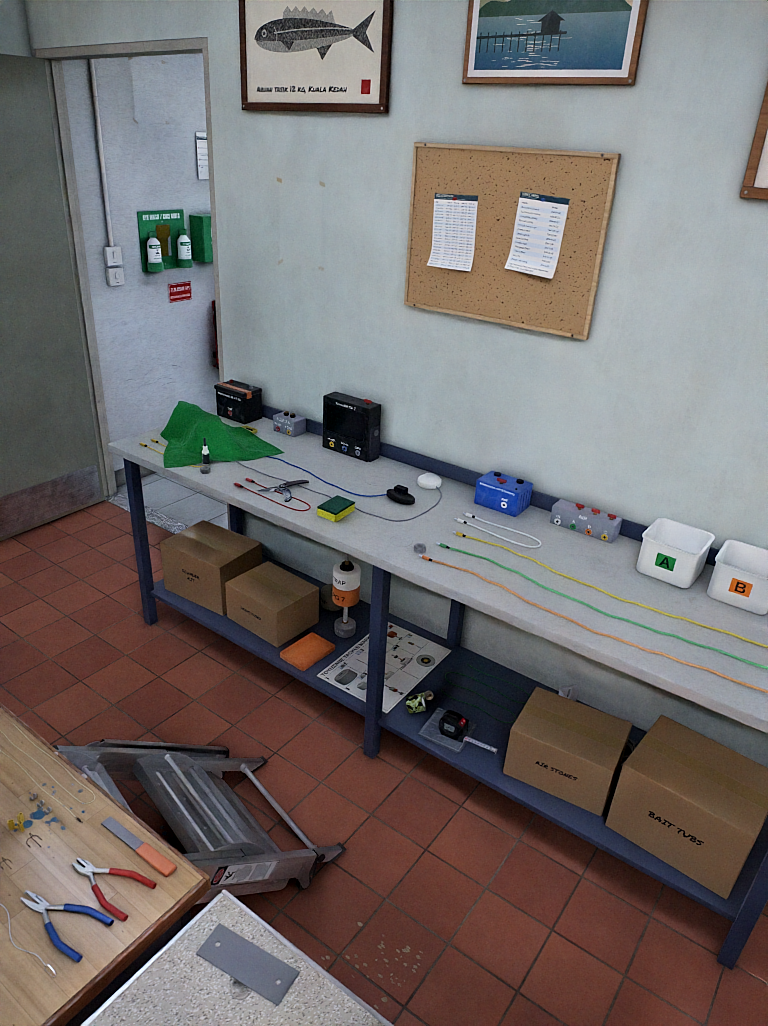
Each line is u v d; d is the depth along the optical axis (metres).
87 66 3.198
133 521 2.738
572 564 1.984
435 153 2.071
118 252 3.591
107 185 3.462
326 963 1.766
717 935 1.873
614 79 1.728
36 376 3.365
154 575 3.288
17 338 3.232
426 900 1.931
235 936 1.010
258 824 2.062
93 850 1.122
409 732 2.268
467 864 2.035
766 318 1.731
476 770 2.141
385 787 2.269
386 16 2.003
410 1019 1.658
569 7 1.728
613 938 1.856
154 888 1.070
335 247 2.418
